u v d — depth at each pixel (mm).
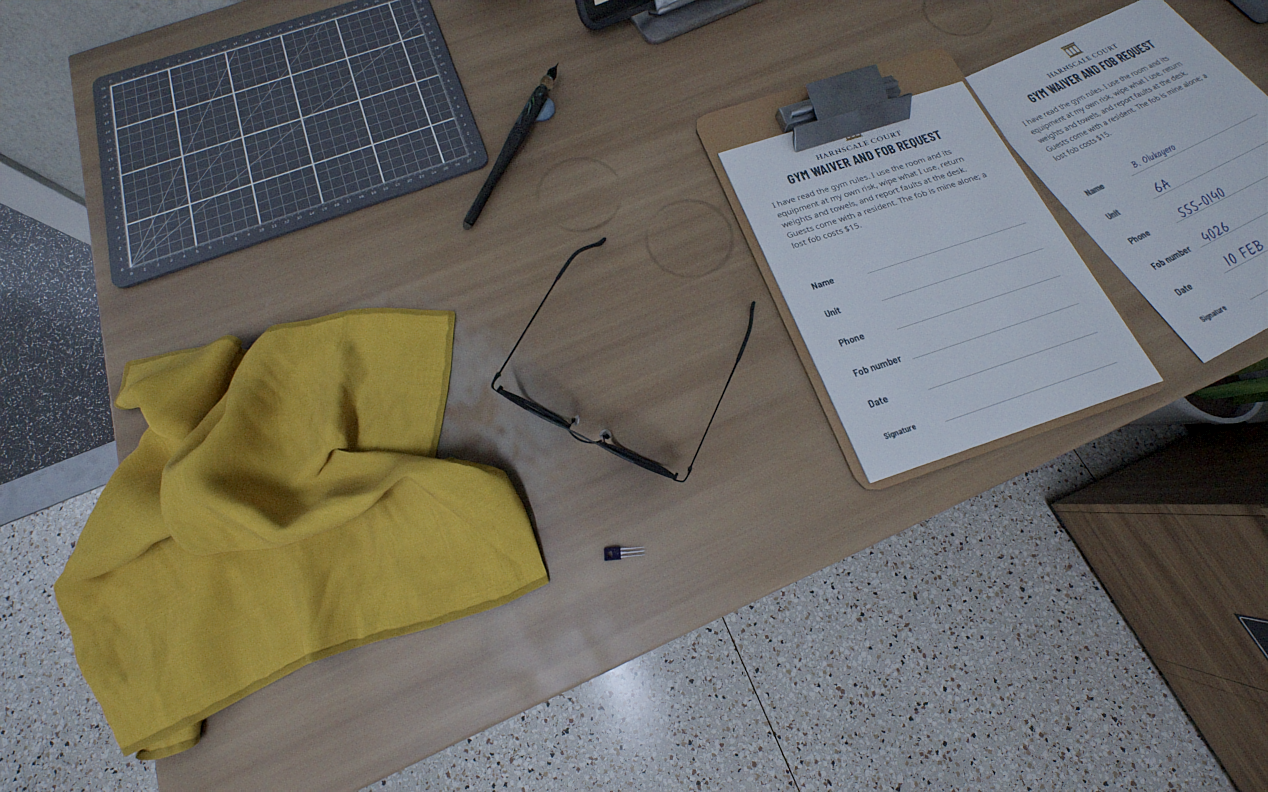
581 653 266
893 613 945
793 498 287
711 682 918
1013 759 875
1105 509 858
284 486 282
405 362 314
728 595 273
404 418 304
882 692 908
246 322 326
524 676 264
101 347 1137
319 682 265
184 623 264
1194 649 806
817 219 333
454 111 369
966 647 926
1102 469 1014
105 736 914
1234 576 705
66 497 1037
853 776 872
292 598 272
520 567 274
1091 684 905
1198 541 733
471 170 355
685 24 385
